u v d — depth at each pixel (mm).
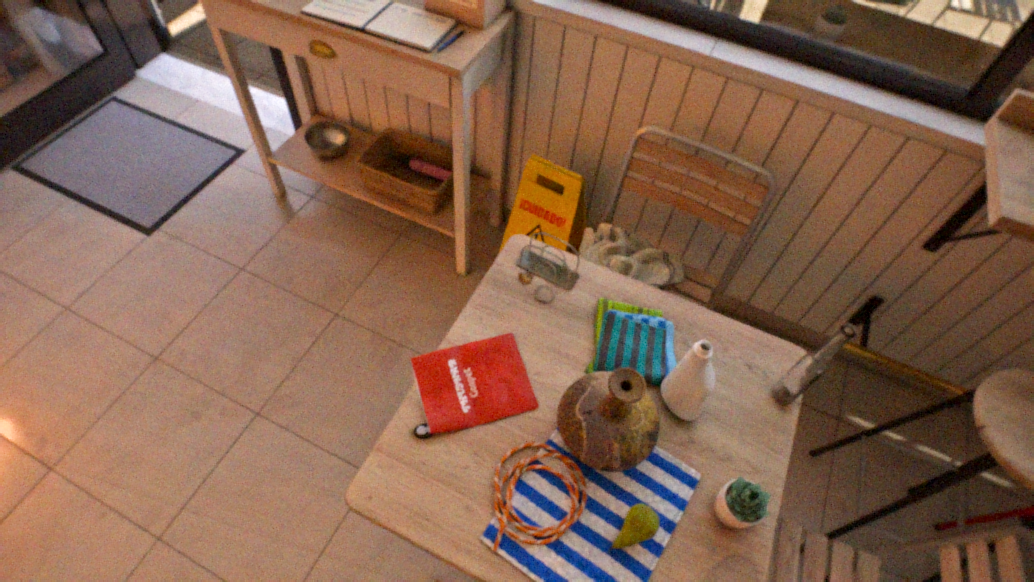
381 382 1977
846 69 1490
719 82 1566
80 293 2113
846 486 1855
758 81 1513
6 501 1678
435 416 1116
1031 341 1716
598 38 1629
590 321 1281
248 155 2581
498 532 999
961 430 1992
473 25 1610
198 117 2711
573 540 1010
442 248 2332
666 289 1736
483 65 1662
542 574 975
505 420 1136
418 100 2128
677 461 1102
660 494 1064
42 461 1754
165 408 1878
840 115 1484
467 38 1577
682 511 1048
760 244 1918
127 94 2785
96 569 1591
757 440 1140
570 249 2236
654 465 1095
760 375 1226
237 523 1688
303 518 1707
